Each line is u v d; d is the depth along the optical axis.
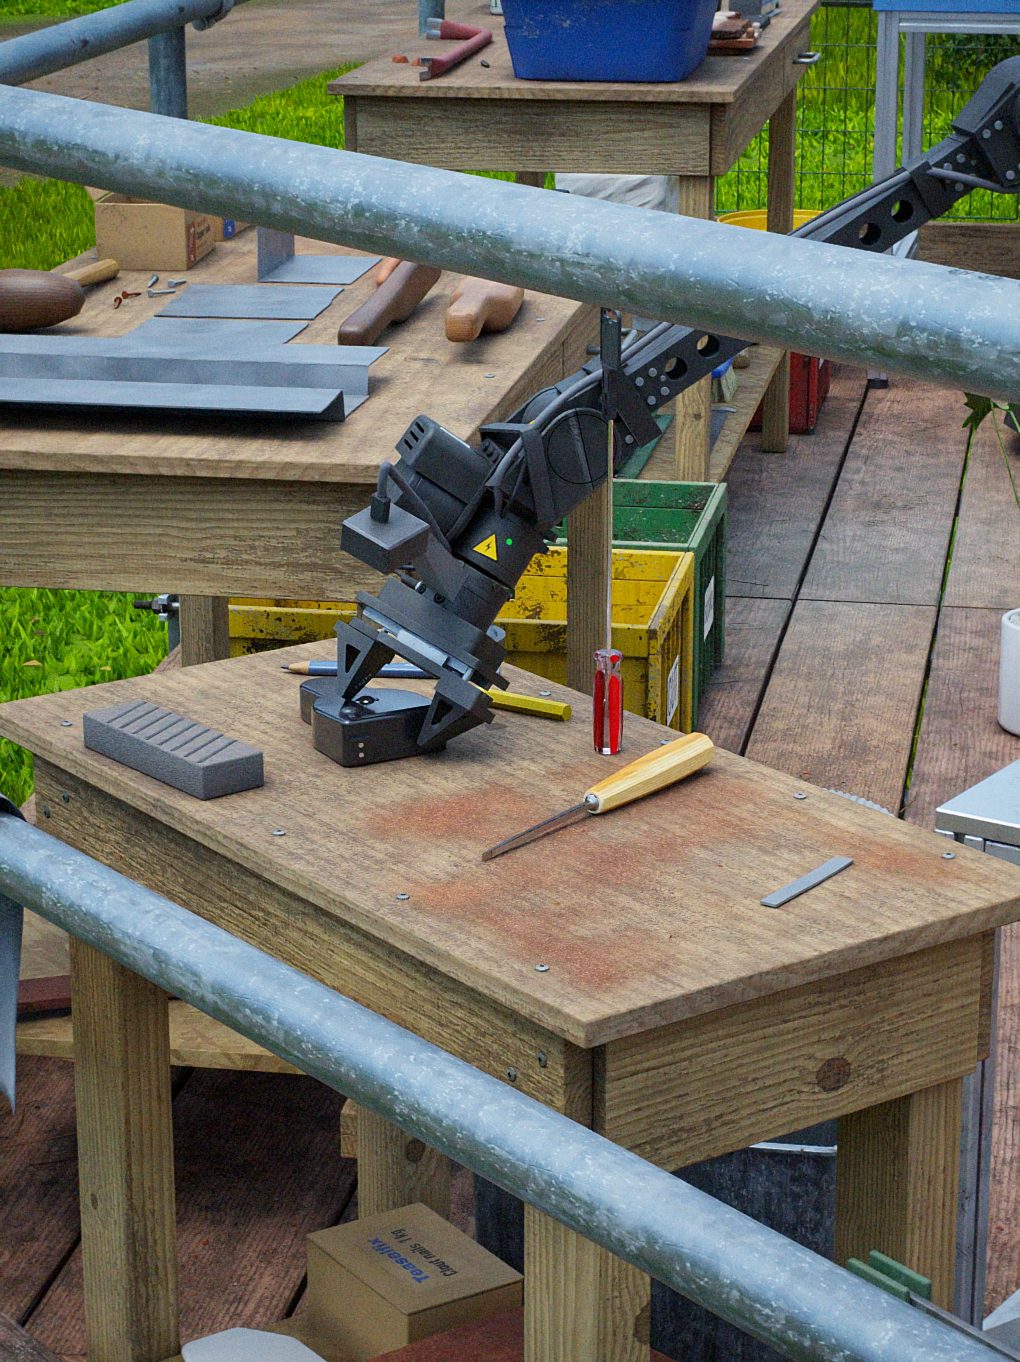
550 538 2.243
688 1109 1.902
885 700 4.714
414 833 2.092
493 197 1.544
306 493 2.699
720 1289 1.530
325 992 1.838
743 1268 1.522
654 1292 2.640
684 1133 1.905
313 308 3.300
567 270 1.490
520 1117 1.674
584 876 2.015
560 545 4.484
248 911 2.121
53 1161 3.238
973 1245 2.504
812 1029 1.947
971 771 4.405
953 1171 2.070
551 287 1.513
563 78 4.778
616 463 2.210
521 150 4.779
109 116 1.838
